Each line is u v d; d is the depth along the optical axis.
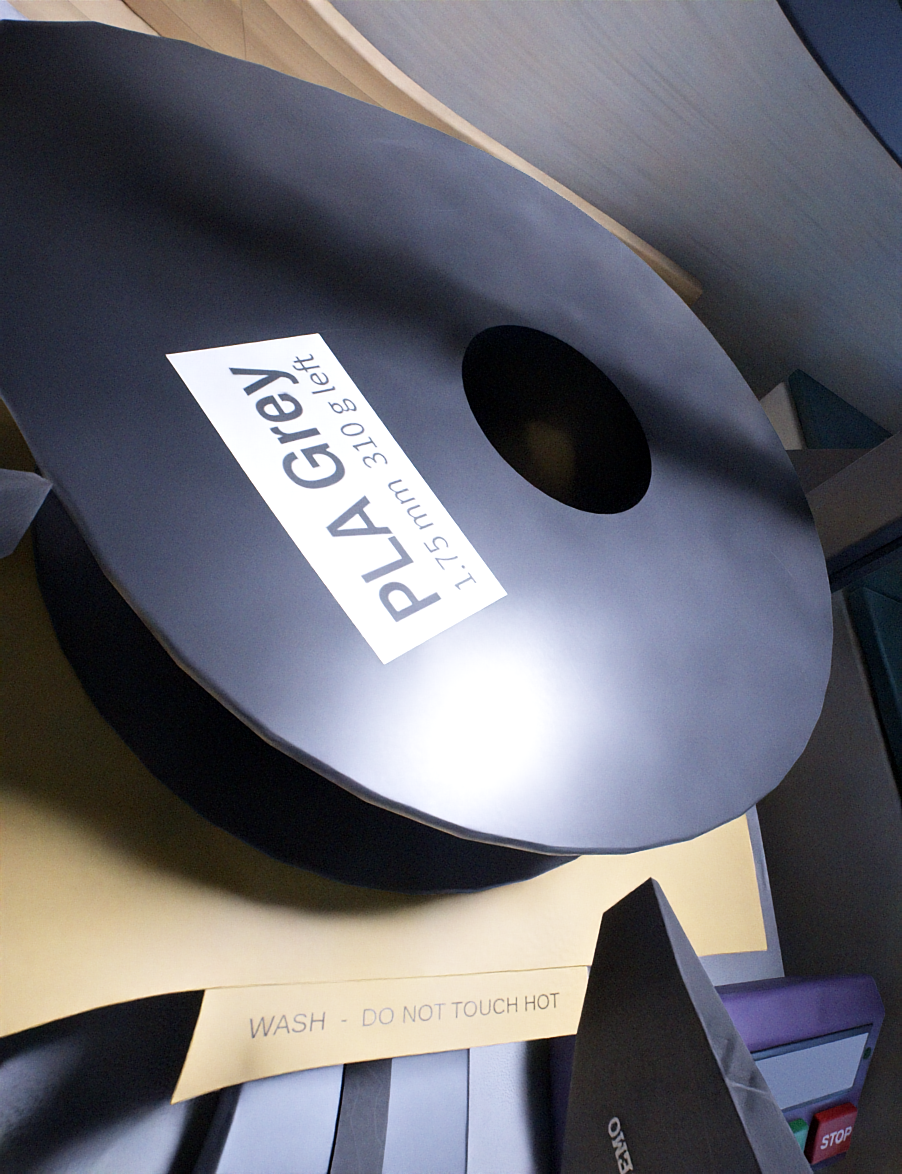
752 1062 0.068
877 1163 0.298
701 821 0.123
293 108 0.139
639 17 0.391
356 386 0.117
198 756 0.130
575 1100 0.074
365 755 0.090
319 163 0.136
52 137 0.102
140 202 0.105
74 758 0.120
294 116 0.138
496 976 0.152
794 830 0.380
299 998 0.126
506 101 0.422
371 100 0.387
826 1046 0.219
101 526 0.081
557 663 0.118
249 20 0.364
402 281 0.136
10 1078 0.142
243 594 0.089
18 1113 0.141
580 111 0.431
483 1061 0.192
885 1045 0.306
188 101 0.121
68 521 0.133
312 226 0.127
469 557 0.115
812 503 0.298
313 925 0.133
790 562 0.188
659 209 0.497
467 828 0.094
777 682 0.158
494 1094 0.189
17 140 0.099
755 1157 0.056
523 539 0.126
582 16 0.389
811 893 0.361
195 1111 0.151
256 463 0.098
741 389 0.217
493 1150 0.183
